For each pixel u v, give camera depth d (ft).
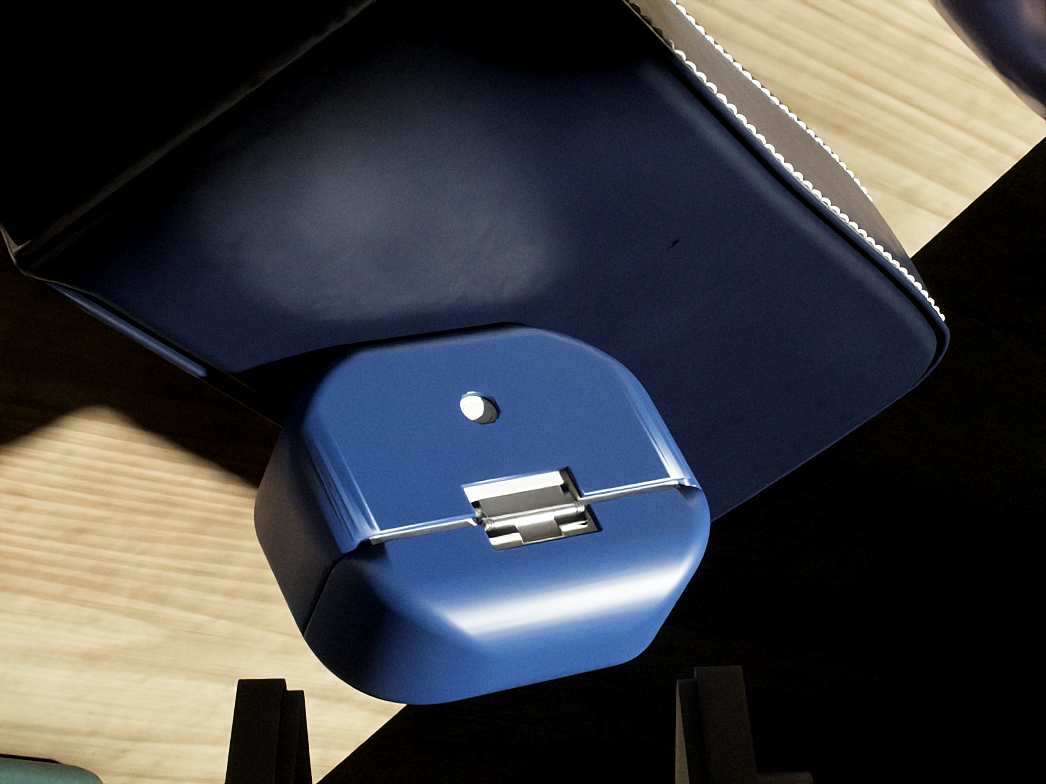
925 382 6.843
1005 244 6.443
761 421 1.341
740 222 1.177
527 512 1.090
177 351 1.098
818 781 8.776
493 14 0.984
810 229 1.211
